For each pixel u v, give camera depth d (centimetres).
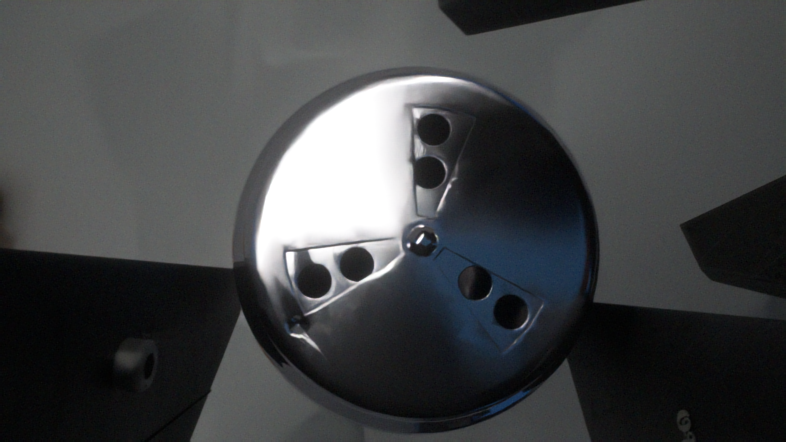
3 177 27.7
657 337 8.3
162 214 28.0
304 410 27.3
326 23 29.8
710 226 11.3
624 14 31.0
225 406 27.1
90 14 29.1
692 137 30.4
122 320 6.7
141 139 28.4
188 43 29.2
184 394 9.2
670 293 29.2
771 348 5.9
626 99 30.4
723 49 31.2
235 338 27.5
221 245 28.0
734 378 6.5
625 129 30.2
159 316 7.8
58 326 5.4
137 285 7.0
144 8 29.3
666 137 30.3
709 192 30.1
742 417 6.3
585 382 11.0
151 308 7.5
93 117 28.4
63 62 28.7
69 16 29.0
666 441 7.8
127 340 6.8
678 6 31.3
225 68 29.2
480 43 30.3
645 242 29.5
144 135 28.5
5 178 27.7
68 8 29.0
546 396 28.2
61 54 28.7
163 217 28.0
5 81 28.3
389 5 30.2
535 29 30.6
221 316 11.0
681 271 29.4
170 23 29.3
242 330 27.6
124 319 6.8
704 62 31.0
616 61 30.7
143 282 7.2
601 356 10.3
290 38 29.6
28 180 27.8
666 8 31.3
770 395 5.9
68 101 28.4
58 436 5.5
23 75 28.4
